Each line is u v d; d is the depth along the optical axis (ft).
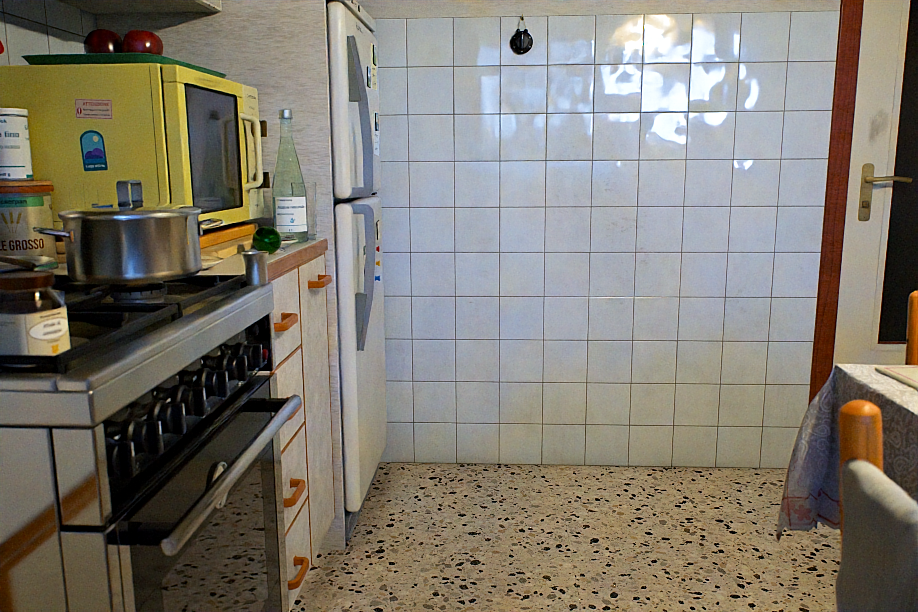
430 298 8.613
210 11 6.130
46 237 4.561
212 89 5.135
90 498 2.481
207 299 3.990
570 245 8.415
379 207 8.048
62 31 5.778
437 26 8.074
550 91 8.129
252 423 3.982
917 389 3.067
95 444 2.449
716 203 8.245
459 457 8.939
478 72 8.136
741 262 8.344
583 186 8.290
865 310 8.397
